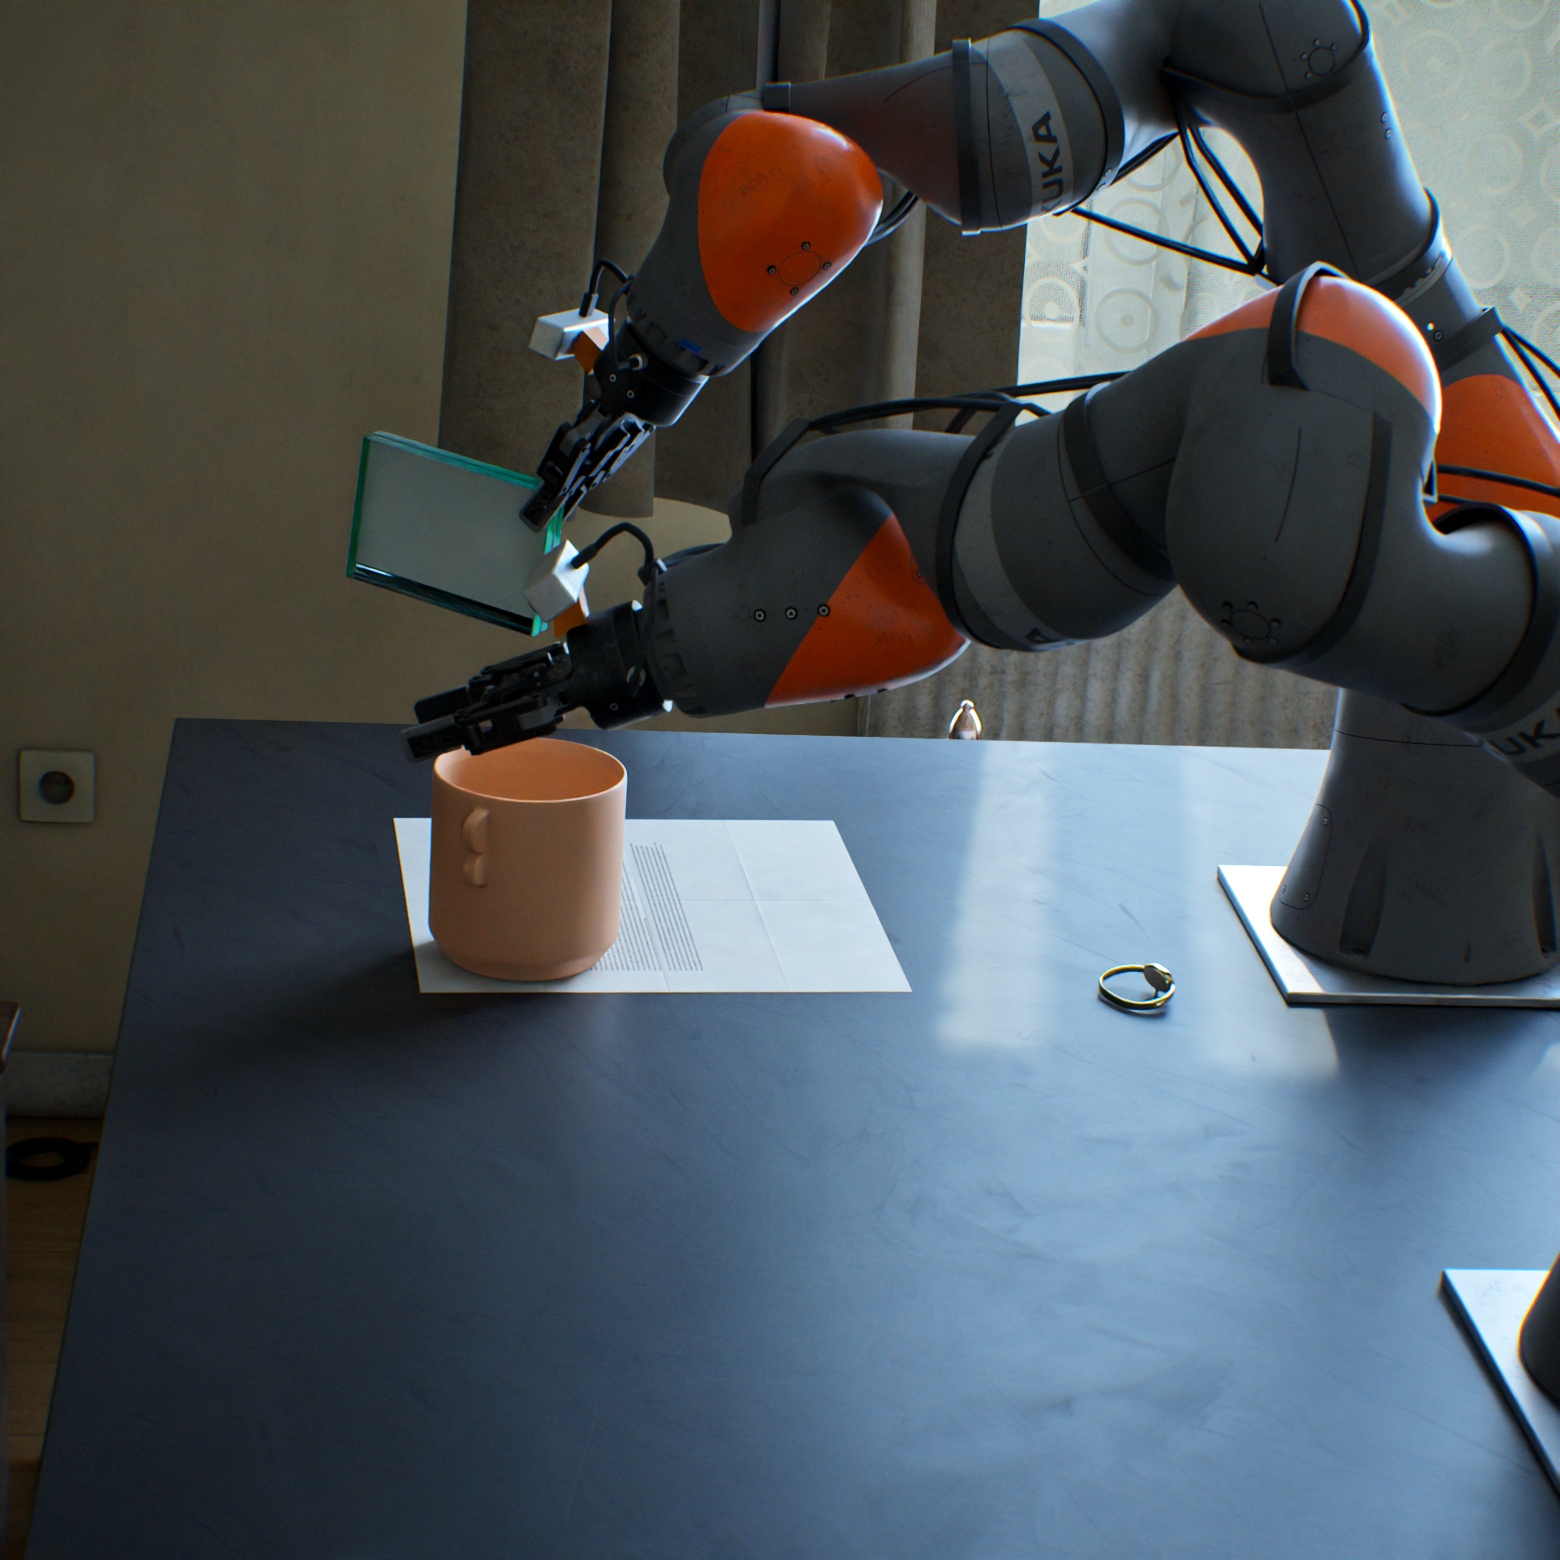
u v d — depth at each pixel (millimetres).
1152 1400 2330
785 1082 2749
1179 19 2769
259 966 2893
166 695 4155
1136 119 2761
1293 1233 2565
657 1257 2472
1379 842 2988
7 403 4034
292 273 4007
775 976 2937
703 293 2695
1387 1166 2676
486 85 3674
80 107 3934
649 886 3103
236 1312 2364
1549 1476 2272
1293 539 2025
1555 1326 2356
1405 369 2075
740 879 3131
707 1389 2309
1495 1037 2912
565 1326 2374
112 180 3962
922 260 3739
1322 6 2701
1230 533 2035
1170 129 2822
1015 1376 2349
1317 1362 2391
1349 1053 2865
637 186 3683
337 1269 2428
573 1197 2548
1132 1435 2287
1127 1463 2255
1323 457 2033
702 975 2930
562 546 2431
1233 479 2038
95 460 4061
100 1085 4293
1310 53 2695
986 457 2226
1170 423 2149
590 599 4151
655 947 2978
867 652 2353
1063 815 3329
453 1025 2809
